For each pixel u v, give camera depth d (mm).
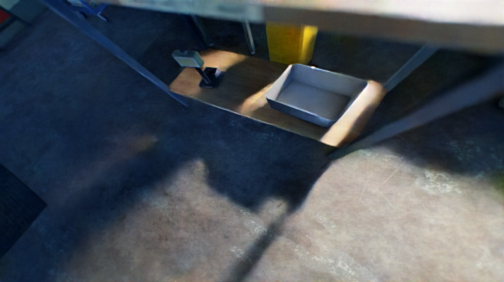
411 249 748
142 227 1049
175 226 1007
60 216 1207
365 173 884
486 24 141
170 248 971
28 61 2049
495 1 143
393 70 1034
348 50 1147
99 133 1394
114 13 1985
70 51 1917
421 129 895
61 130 1508
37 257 1138
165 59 1521
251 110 887
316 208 880
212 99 965
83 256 1070
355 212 838
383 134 430
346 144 682
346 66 1111
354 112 768
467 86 218
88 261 1052
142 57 1601
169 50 1550
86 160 1328
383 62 1065
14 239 1223
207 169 1083
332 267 787
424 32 165
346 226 827
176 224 1009
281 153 1014
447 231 742
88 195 1215
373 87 787
